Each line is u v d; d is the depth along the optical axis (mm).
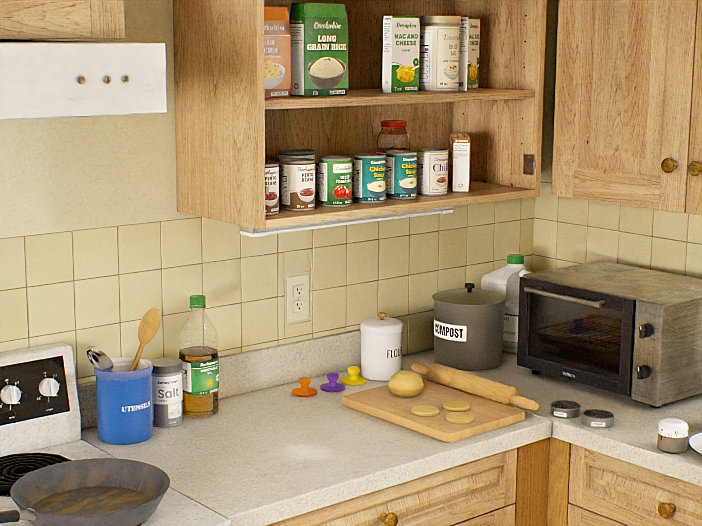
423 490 2558
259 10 2447
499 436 2647
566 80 3006
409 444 2588
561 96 3024
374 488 2422
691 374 2877
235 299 2909
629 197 2899
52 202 2567
